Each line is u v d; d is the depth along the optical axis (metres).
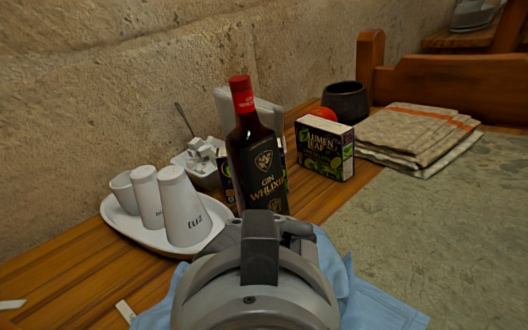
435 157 0.402
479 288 0.274
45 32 0.375
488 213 0.341
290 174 0.458
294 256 0.134
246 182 0.305
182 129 0.527
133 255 0.366
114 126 0.452
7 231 0.407
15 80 0.370
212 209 0.401
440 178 0.400
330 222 0.361
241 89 0.275
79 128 0.423
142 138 0.484
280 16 0.605
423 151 0.411
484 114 0.506
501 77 0.474
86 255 0.379
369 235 0.336
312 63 0.709
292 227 0.204
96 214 0.447
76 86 0.407
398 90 0.584
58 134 0.409
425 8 1.001
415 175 0.407
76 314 0.312
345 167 0.410
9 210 0.401
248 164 0.297
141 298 0.314
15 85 0.371
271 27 0.598
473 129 0.463
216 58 0.534
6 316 0.328
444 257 0.302
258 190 0.315
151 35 0.452
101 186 0.464
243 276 0.117
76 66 0.401
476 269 0.288
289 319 0.099
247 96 0.280
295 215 0.381
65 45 0.389
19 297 0.345
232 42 0.547
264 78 0.621
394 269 0.297
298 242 0.193
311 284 0.128
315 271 0.139
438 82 0.531
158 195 0.376
